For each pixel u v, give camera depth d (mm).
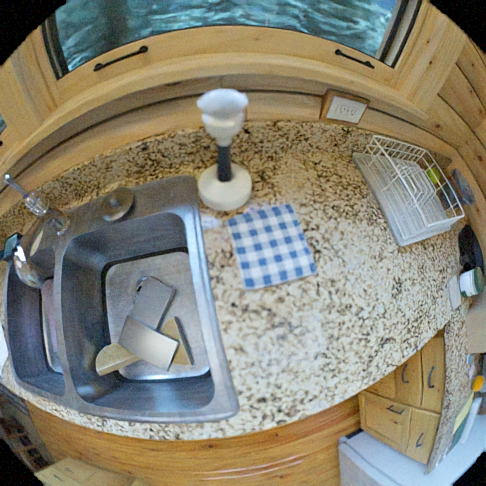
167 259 546
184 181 416
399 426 487
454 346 315
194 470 732
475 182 429
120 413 233
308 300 349
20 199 268
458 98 194
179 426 245
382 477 284
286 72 240
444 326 370
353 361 311
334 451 836
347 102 334
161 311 473
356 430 886
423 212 464
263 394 284
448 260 418
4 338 198
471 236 452
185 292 519
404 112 352
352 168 486
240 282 352
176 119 333
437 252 422
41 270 195
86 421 203
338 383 294
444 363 355
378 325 338
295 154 478
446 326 361
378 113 384
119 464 611
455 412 210
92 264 451
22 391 155
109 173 371
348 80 250
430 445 216
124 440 751
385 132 442
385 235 416
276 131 398
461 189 383
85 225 361
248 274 348
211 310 327
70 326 304
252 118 378
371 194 458
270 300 344
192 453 804
